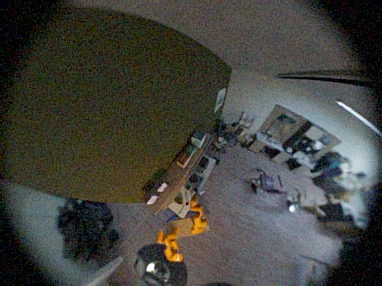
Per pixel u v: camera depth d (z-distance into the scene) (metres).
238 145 3.037
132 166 0.432
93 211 0.932
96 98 0.159
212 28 0.187
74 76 0.076
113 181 0.332
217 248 0.984
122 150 0.337
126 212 1.529
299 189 1.340
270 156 2.426
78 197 0.162
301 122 1.126
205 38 0.293
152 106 0.389
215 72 0.833
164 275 0.569
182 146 0.982
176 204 1.144
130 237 1.099
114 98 0.213
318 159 0.992
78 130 0.142
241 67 1.114
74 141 0.138
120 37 0.103
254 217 1.302
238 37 0.218
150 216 1.540
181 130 0.789
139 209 1.637
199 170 1.563
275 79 1.085
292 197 1.264
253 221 1.242
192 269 0.695
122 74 0.189
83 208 0.870
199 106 0.898
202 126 1.350
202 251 0.974
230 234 1.160
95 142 0.209
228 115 2.781
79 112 0.129
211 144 3.130
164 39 0.208
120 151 0.328
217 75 0.934
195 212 1.627
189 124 0.884
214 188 2.017
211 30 0.204
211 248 1.002
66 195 0.116
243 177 2.123
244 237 1.037
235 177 2.162
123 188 0.411
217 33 0.223
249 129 2.574
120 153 0.332
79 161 0.164
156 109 0.422
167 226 0.982
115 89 0.199
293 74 0.356
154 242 1.105
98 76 0.130
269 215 1.214
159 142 0.579
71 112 0.108
